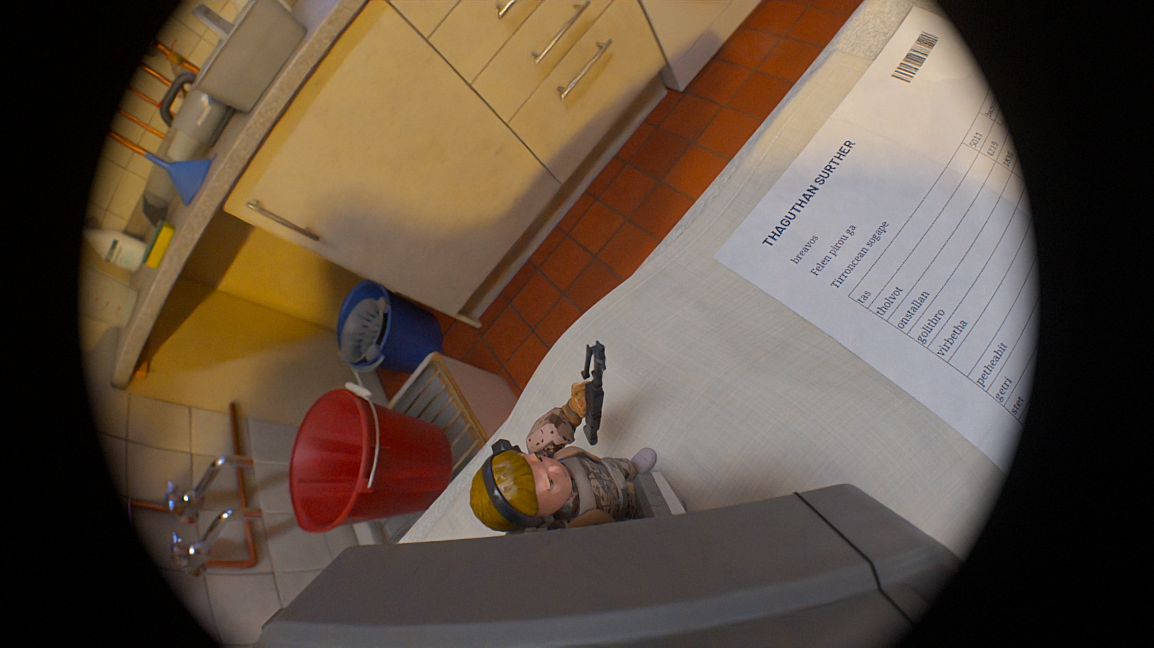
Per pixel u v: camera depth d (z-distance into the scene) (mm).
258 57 700
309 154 848
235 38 655
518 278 1475
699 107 1315
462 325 1543
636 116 1396
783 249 169
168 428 849
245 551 774
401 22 803
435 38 859
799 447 142
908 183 149
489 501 86
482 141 1065
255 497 896
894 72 165
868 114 167
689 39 1240
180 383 979
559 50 1037
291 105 775
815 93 184
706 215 193
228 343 1234
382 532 996
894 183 152
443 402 1256
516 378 1327
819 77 185
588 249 1354
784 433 147
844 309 149
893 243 146
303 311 1652
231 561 720
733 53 1317
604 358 84
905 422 127
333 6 695
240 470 906
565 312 1315
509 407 1184
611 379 190
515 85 1027
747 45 1298
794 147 181
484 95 998
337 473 922
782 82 1184
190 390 989
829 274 156
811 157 175
